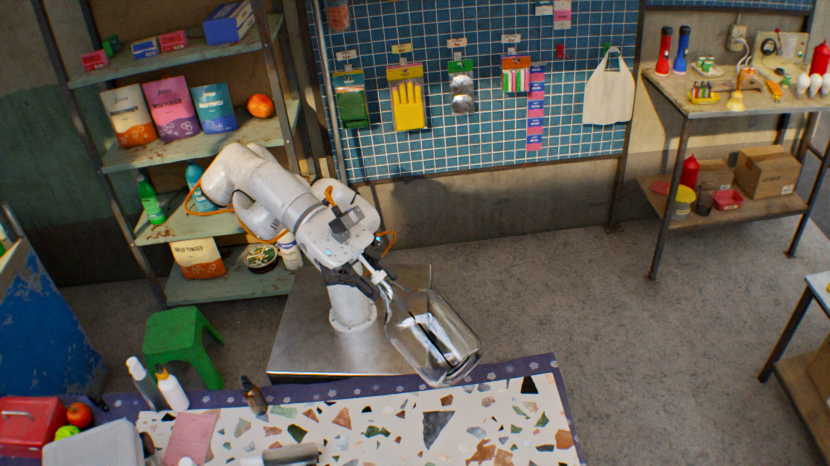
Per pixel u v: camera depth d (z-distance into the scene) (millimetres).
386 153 2296
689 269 2421
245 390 1080
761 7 1994
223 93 1857
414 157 2325
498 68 2107
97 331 2371
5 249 1611
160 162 1858
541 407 1100
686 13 2052
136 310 2475
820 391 1635
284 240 2286
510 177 2494
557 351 2135
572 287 2405
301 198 913
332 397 1162
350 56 2010
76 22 1811
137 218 2419
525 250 2625
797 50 2087
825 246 2436
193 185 2058
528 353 2141
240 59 1998
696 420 1804
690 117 1825
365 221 1253
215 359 2218
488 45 2043
